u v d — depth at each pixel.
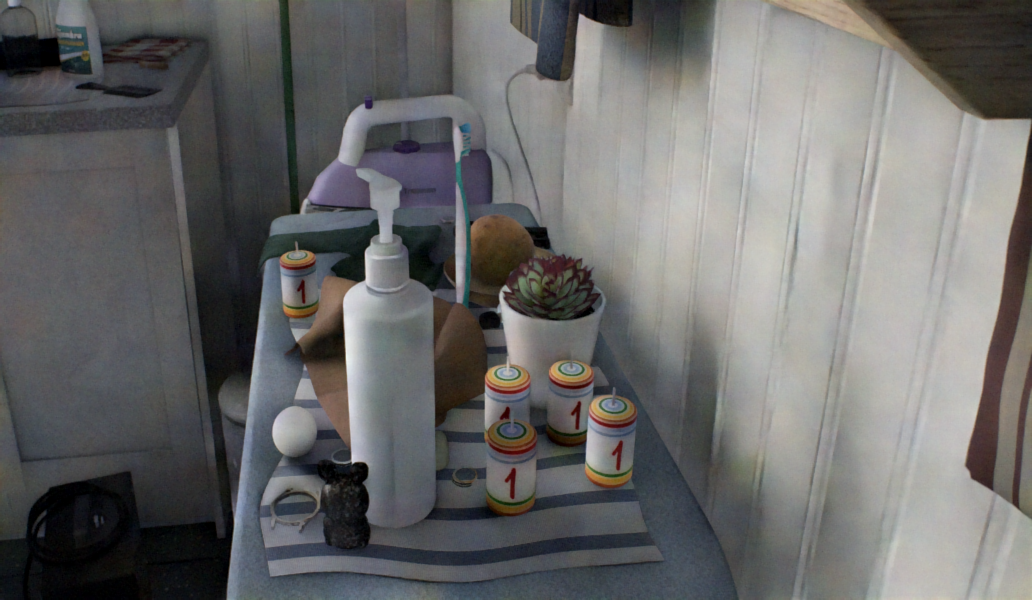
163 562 2.023
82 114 1.664
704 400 0.816
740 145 0.714
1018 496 0.333
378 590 0.637
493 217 1.050
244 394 1.878
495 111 1.783
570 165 1.239
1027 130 0.407
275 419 0.824
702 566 0.661
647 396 0.972
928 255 0.487
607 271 1.094
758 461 0.712
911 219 0.501
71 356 1.881
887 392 0.533
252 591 0.633
